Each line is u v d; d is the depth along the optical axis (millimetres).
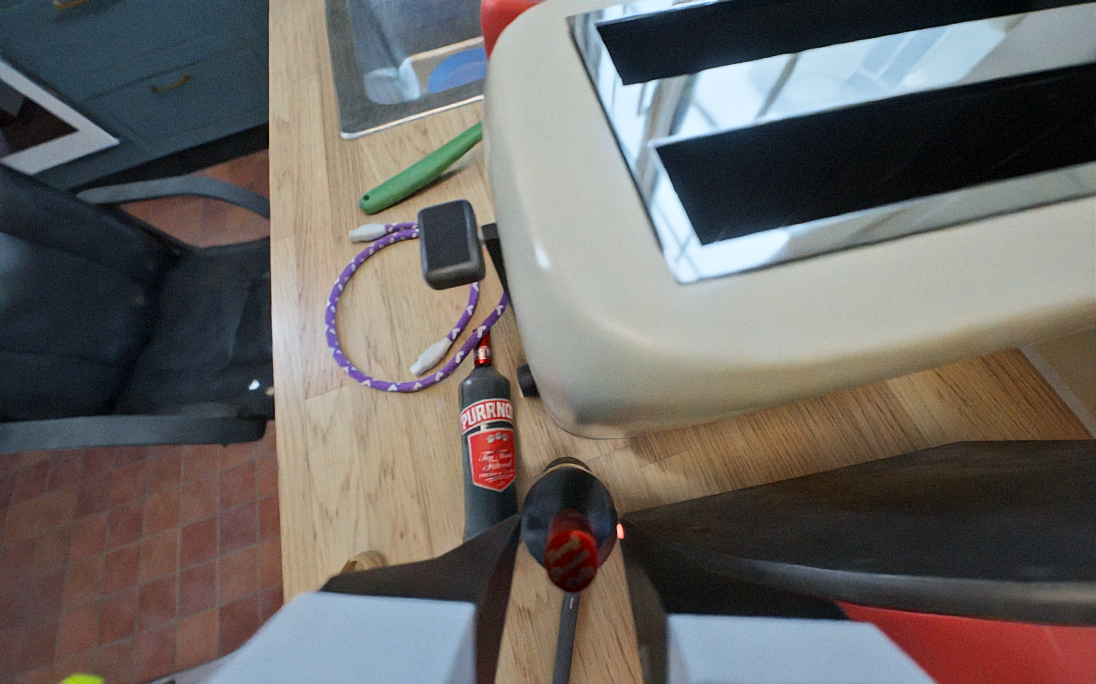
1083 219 65
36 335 575
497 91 90
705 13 98
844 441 225
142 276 740
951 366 238
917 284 62
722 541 135
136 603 1012
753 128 79
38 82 1146
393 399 255
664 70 112
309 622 56
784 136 83
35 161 1319
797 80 81
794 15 104
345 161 348
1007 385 231
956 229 65
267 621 976
